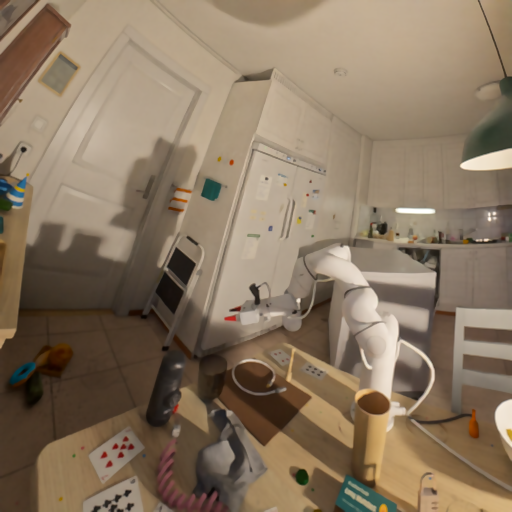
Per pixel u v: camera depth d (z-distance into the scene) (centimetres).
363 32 164.7
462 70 181.4
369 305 37.5
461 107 235.9
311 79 230.7
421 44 164.4
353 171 302.2
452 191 254.7
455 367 31.3
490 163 51.4
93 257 74.4
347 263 52.8
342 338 70.6
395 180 306.0
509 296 116.9
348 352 64.0
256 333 90.4
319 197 213.2
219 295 87.7
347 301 39.5
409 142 340.3
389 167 325.4
